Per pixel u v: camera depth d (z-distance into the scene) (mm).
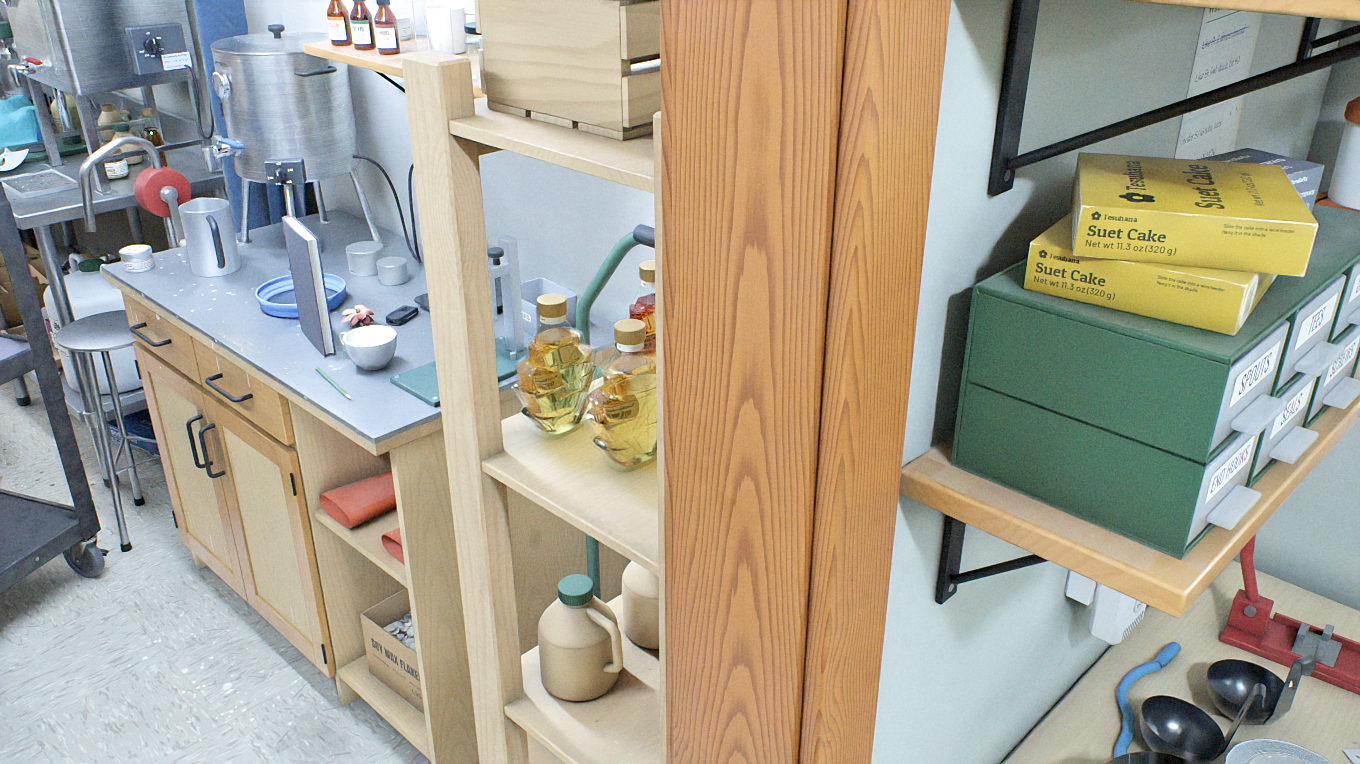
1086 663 1257
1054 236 697
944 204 701
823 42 574
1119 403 664
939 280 728
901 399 706
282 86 2361
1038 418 707
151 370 2586
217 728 2408
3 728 2416
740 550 758
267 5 2821
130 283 2432
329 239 2691
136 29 2927
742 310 680
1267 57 1049
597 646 1250
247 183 2597
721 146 648
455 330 1068
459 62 960
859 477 698
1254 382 663
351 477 2278
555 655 1252
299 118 2400
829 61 575
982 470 752
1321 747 1151
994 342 712
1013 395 715
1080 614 1183
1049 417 701
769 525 728
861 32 563
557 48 921
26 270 2515
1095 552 678
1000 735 1115
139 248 2500
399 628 2391
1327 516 1363
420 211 1042
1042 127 765
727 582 779
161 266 2526
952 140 683
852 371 651
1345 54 575
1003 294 696
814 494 698
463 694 2181
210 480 2563
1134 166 723
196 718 2436
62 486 3294
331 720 2427
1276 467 767
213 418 2392
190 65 3052
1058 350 682
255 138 2411
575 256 2257
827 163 597
